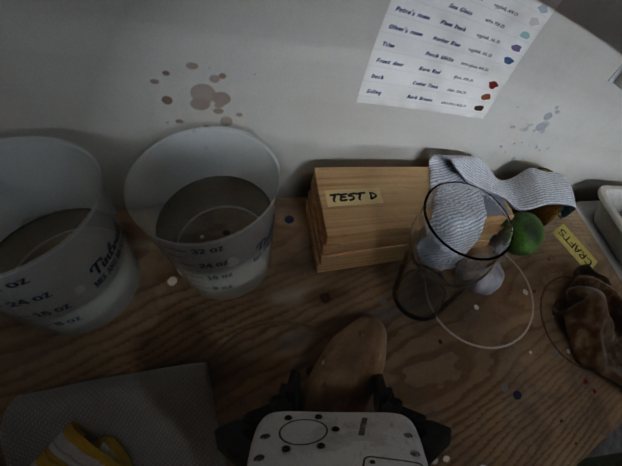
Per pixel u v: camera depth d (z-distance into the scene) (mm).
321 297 284
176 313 183
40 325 92
